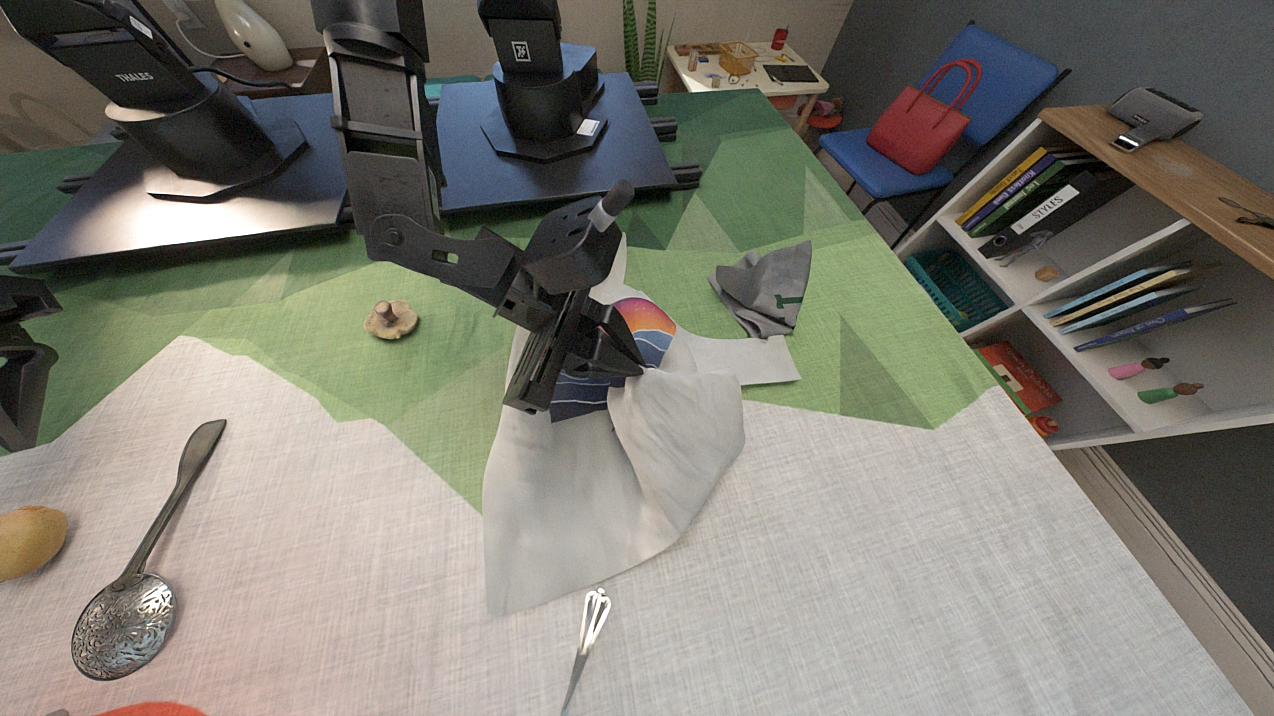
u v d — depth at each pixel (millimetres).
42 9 297
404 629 246
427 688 231
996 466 323
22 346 215
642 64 1375
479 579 263
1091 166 895
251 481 291
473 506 288
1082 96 965
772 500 300
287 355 352
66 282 388
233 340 358
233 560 262
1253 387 769
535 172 466
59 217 392
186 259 412
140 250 373
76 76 1245
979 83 1094
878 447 328
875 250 467
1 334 208
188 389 329
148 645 228
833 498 303
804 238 473
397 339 366
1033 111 1074
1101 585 277
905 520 296
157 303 378
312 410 324
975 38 1081
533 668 238
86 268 399
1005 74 1032
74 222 389
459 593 258
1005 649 254
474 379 347
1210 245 792
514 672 237
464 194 437
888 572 276
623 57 1628
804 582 271
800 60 1588
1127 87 882
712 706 232
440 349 362
